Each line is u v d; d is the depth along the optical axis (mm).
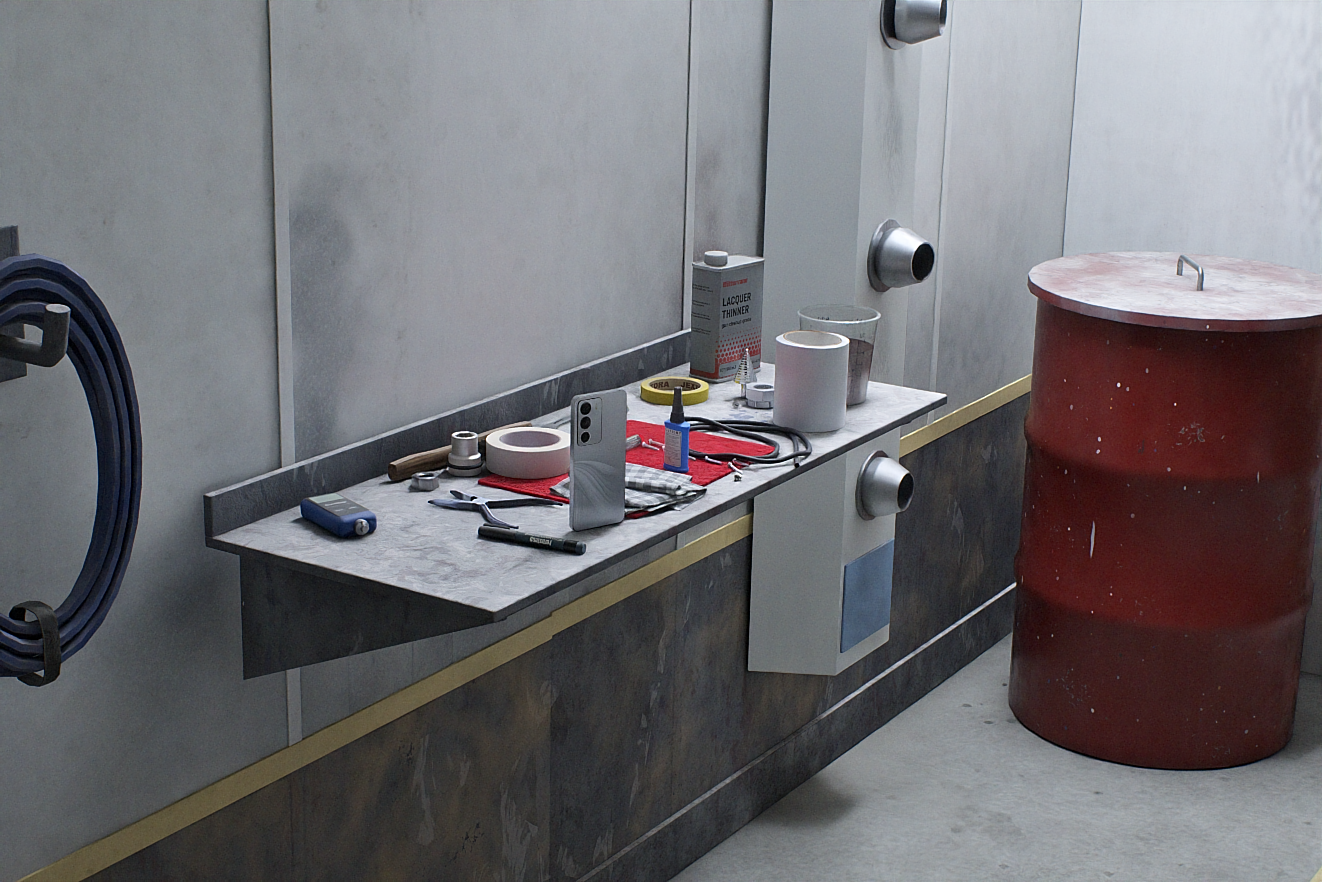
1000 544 4658
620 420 2566
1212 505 3954
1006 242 4415
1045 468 4128
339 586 2502
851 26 3420
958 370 4320
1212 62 4410
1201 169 4472
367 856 2920
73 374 2329
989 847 3781
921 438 4214
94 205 2313
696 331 3248
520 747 3193
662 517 2628
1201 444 3922
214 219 2470
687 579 3530
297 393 2643
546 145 2995
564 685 3267
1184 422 3915
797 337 3053
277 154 2535
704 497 2708
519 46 2904
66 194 2278
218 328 2507
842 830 3831
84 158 2290
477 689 3073
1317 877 3700
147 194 2376
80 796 2447
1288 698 4179
